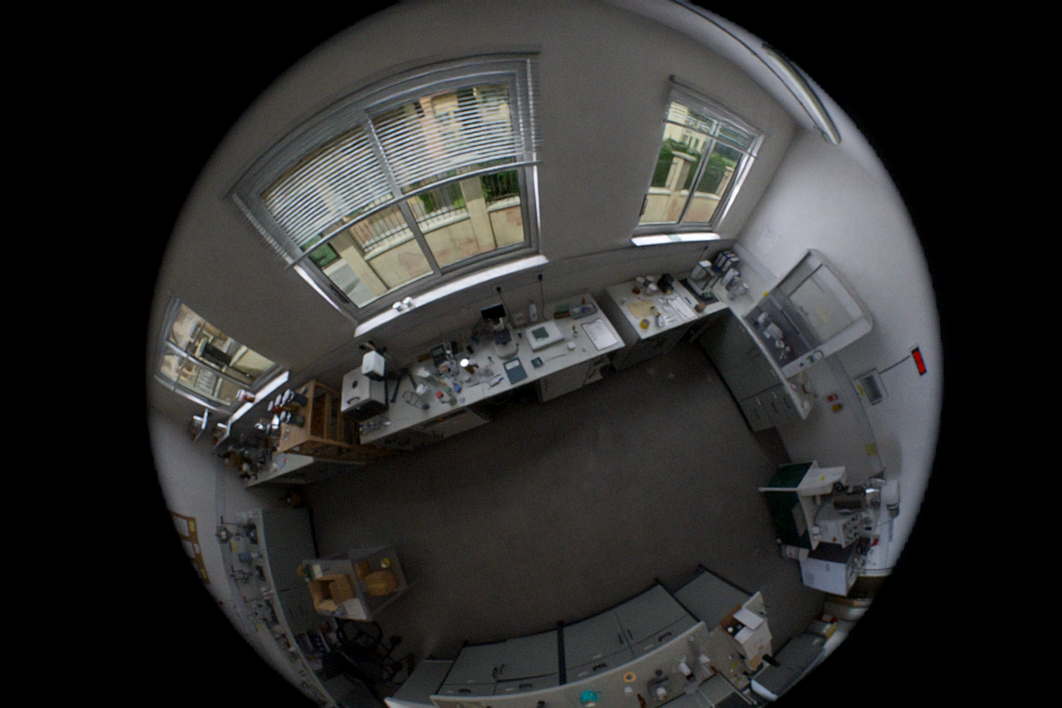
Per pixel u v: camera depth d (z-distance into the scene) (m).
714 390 2.384
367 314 1.241
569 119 0.632
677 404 2.338
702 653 0.550
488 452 2.203
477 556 1.708
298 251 0.628
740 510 1.685
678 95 0.472
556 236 1.317
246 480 1.060
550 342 1.665
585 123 0.662
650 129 0.707
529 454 2.183
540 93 0.490
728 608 0.779
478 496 1.995
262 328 0.733
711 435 2.134
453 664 0.855
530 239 1.348
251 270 0.464
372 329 1.214
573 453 2.170
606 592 1.490
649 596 1.282
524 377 1.580
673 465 2.032
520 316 1.756
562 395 2.462
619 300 1.914
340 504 1.858
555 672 0.727
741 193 1.202
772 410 1.676
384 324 1.236
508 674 0.738
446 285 1.324
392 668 0.785
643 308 1.860
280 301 0.720
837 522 0.682
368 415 1.416
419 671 0.771
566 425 2.306
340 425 1.429
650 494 1.921
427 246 1.085
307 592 0.936
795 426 1.729
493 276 1.329
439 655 1.079
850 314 0.671
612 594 1.473
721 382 2.427
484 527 1.850
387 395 1.543
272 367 1.043
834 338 0.856
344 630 0.986
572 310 1.864
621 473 2.046
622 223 1.362
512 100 0.489
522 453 2.190
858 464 0.784
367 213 0.671
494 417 2.376
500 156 0.717
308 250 0.621
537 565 1.667
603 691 0.511
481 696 0.510
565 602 1.467
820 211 0.710
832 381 1.156
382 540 1.714
